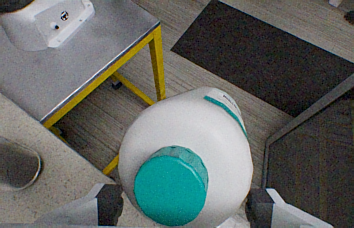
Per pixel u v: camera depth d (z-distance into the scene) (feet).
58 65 1.747
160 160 0.310
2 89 1.652
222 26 5.426
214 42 5.213
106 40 1.855
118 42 1.850
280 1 5.831
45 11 1.628
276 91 4.729
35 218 1.004
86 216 0.347
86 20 1.916
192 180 0.304
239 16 5.569
